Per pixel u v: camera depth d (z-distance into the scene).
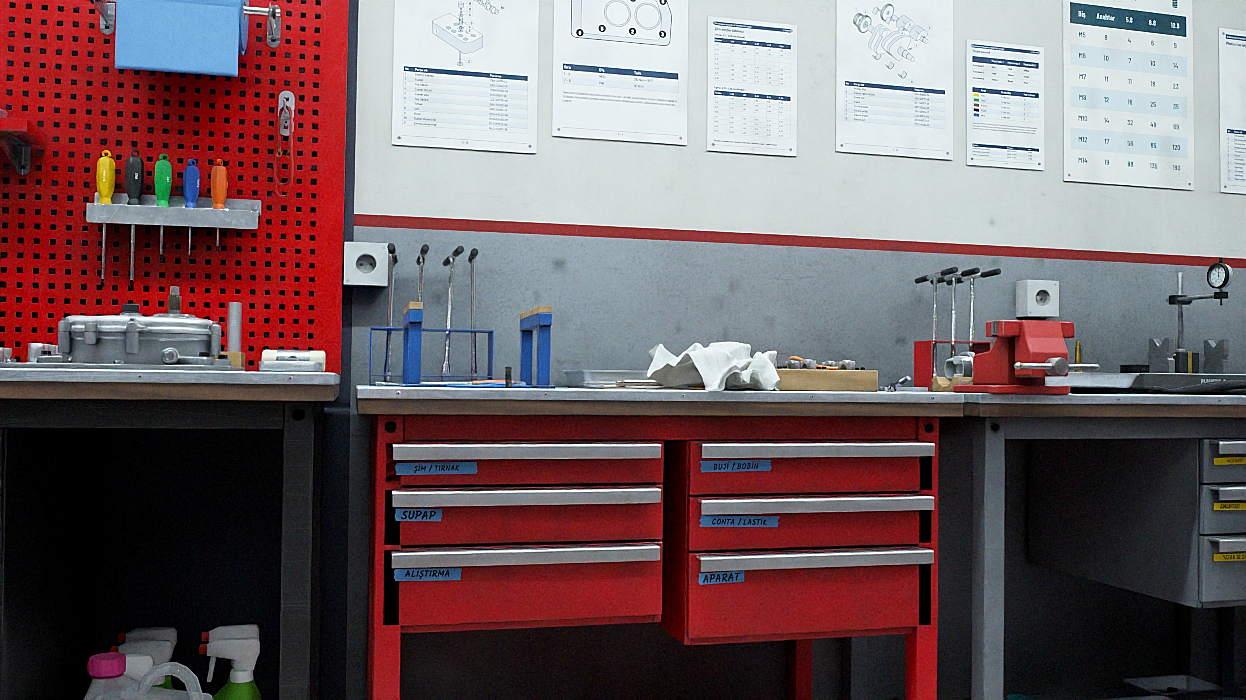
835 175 2.405
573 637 2.232
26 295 1.956
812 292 2.384
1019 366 1.744
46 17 1.975
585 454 1.644
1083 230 2.564
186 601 2.045
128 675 1.716
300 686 1.500
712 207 2.330
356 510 2.129
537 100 2.239
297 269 2.078
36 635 1.574
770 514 1.745
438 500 1.587
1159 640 2.592
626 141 2.285
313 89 2.093
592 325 2.257
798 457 1.759
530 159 2.233
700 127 2.328
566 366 2.241
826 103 2.404
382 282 2.107
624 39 2.286
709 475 1.720
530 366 1.915
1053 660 2.517
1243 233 2.683
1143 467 2.109
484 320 2.201
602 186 2.270
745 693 2.323
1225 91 2.676
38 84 1.969
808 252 2.384
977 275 2.331
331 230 2.095
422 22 2.180
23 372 1.394
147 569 2.029
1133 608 2.575
